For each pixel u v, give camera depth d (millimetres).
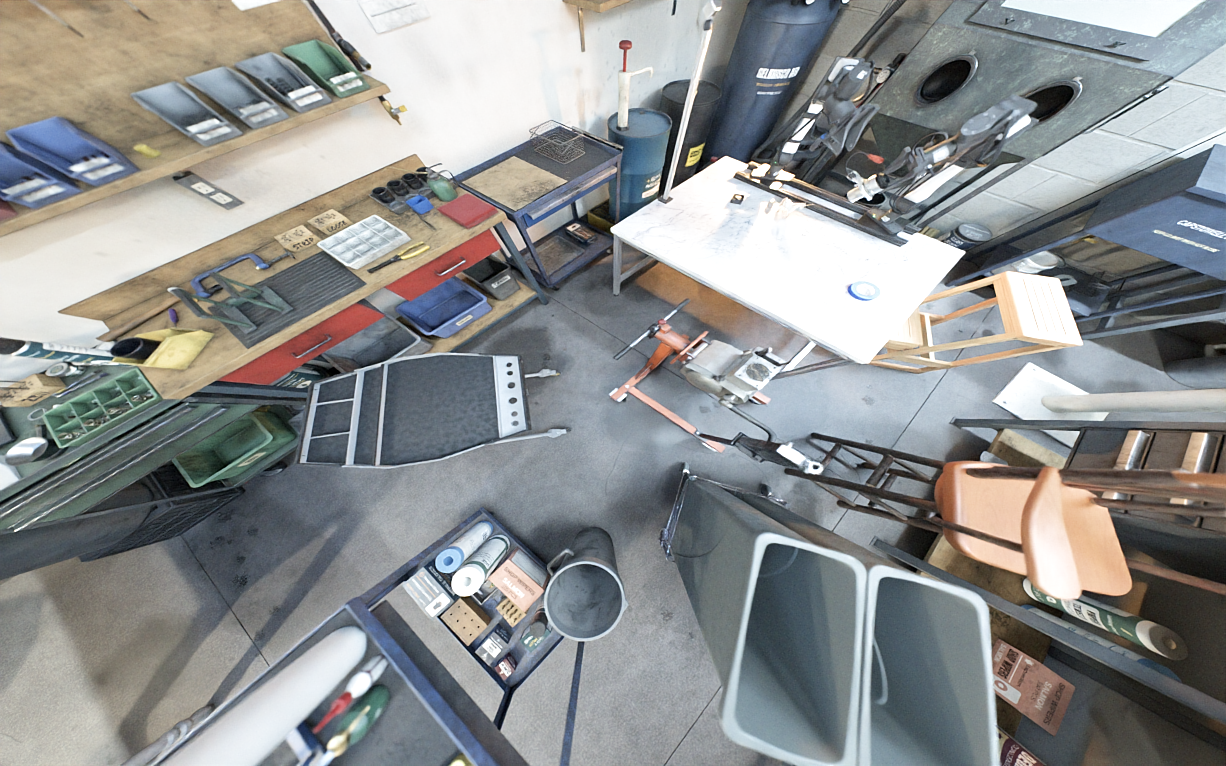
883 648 718
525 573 1118
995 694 1016
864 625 586
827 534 865
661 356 1210
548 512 1405
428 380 954
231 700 576
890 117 1383
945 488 805
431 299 1583
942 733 570
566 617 975
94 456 803
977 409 1604
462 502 1425
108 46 568
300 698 498
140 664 1186
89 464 794
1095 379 1672
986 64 1109
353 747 565
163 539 1321
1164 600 1028
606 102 1490
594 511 1406
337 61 741
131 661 1189
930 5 1347
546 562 1322
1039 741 980
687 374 928
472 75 1025
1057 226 1703
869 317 1050
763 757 1072
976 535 684
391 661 599
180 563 1327
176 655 1196
